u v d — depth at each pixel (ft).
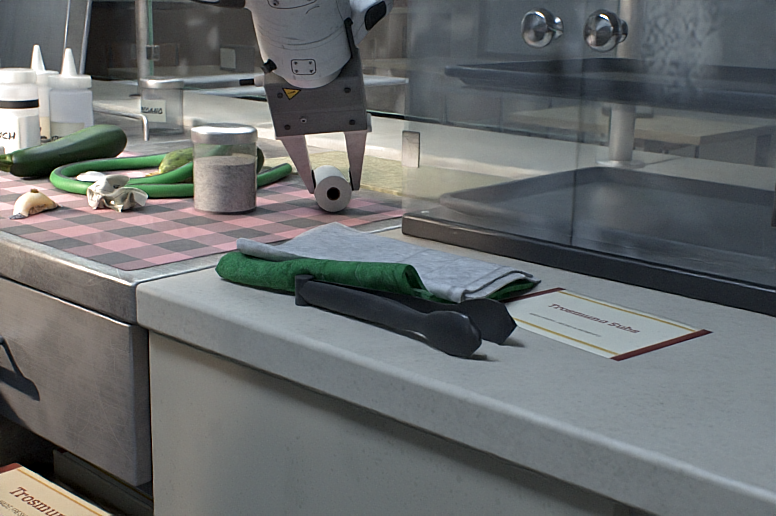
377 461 2.442
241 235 3.489
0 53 7.386
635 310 2.779
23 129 5.133
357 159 3.734
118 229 3.520
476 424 2.178
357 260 2.919
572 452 2.029
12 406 3.579
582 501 2.077
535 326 2.619
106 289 3.010
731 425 2.052
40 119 5.524
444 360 2.370
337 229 3.251
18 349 3.488
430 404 2.254
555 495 2.118
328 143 5.435
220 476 2.854
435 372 2.294
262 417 2.695
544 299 2.858
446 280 2.740
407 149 3.484
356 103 3.429
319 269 2.717
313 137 5.508
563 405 2.129
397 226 3.705
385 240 3.160
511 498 2.195
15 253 3.320
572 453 2.030
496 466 2.208
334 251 3.011
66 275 3.140
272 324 2.589
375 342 2.478
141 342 3.073
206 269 3.073
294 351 2.517
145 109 5.733
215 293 2.836
